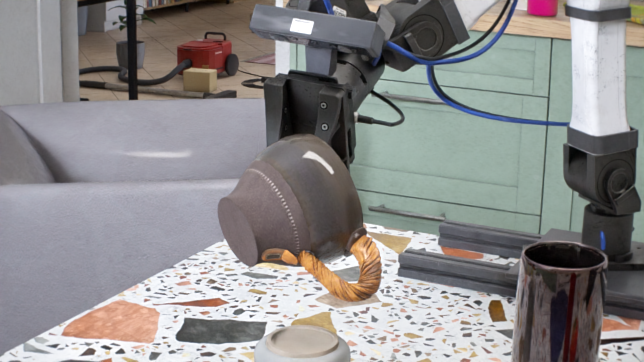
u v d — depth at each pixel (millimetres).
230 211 929
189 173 2261
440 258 1337
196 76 6138
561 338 906
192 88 6166
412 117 2616
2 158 1938
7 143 2034
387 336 1175
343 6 1062
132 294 1278
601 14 1169
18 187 1683
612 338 1169
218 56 6525
